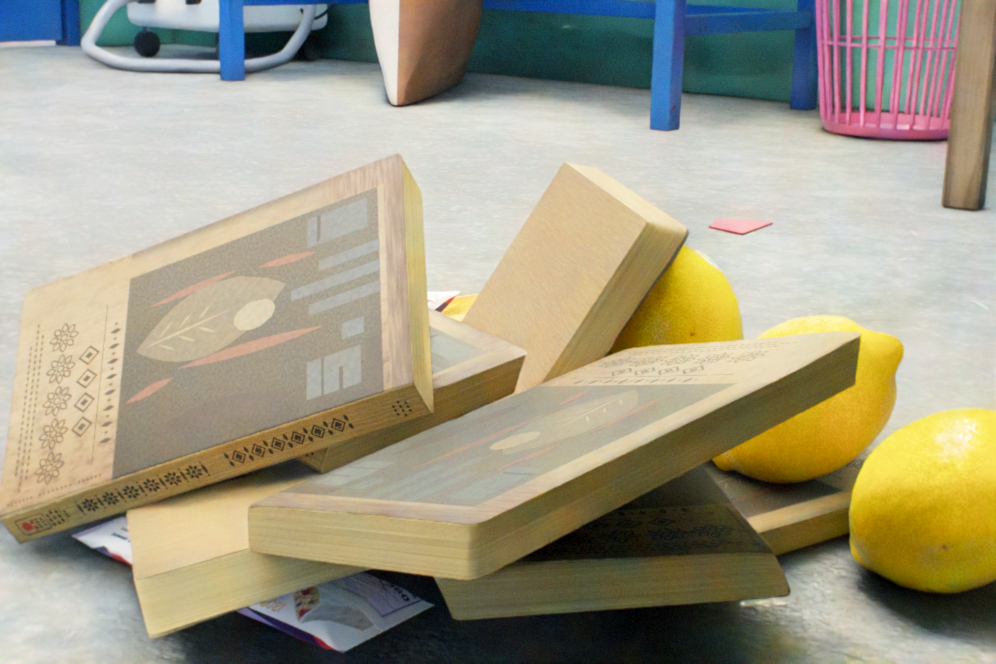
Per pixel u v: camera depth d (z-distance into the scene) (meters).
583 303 0.595
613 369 0.523
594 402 0.475
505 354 0.593
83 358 0.578
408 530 0.386
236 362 0.541
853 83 2.210
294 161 1.562
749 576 0.453
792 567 0.567
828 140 1.842
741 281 1.051
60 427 0.564
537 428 0.456
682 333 0.608
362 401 0.506
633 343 0.614
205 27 2.666
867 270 1.098
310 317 0.536
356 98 2.192
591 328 0.585
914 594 0.546
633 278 0.583
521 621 0.517
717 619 0.522
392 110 2.050
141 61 2.511
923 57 2.134
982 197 1.368
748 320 0.942
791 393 0.458
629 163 1.606
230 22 2.373
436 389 0.560
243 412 0.526
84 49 2.593
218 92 2.228
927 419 0.533
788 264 1.112
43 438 0.564
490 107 2.116
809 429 0.578
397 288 0.524
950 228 1.273
